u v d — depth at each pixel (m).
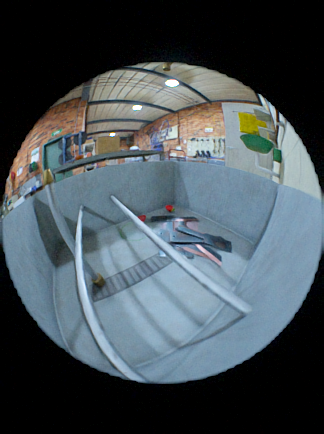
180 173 0.577
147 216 0.558
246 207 0.342
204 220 0.515
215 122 2.116
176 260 0.144
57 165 1.504
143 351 0.087
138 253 0.340
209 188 0.464
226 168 0.357
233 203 0.388
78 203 0.340
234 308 0.073
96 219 0.420
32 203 0.165
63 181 0.261
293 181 0.123
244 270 0.244
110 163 7.200
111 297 0.201
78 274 0.106
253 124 0.495
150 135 4.808
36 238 0.169
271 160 0.689
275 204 0.204
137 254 0.336
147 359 0.067
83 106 0.835
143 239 0.401
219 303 0.180
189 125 2.929
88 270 0.188
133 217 0.247
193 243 0.362
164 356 0.075
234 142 1.029
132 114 2.997
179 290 0.228
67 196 0.297
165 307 0.189
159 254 0.332
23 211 0.104
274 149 0.267
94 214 0.406
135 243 0.382
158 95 1.613
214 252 0.322
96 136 4.738
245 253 0.306
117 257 0.321
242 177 0.314
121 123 3.836
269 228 0.198
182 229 0.411
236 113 0.652
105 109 1.894
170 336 0.124
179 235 0.392
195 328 0.136
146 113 3.095
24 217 0.109
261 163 0.854
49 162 1.257
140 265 0.297
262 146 0.322
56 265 0.240
